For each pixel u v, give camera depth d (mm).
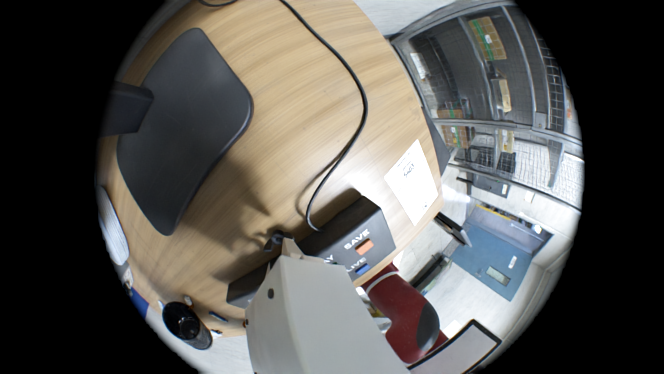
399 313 235
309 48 112
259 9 74
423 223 252
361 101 147
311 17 100
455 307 1247
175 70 52
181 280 97
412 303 244
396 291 309
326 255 132
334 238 135
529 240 864
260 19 81
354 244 144
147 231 66
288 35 100
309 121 134
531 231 918
